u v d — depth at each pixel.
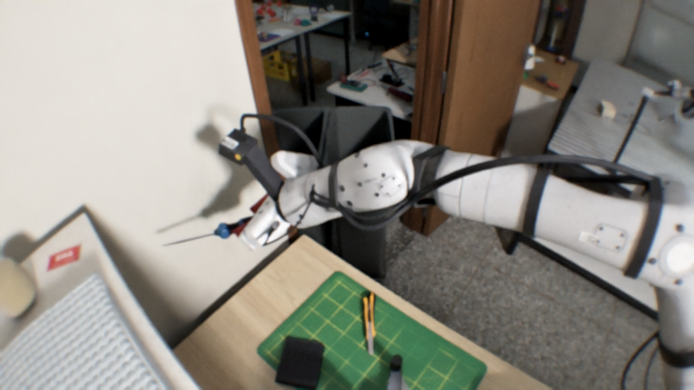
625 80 1.984
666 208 0.208
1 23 0.247
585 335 1.526
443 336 0.738
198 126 0.602
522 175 0.299
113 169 0.494
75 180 0.441
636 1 2.365
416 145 0.402
